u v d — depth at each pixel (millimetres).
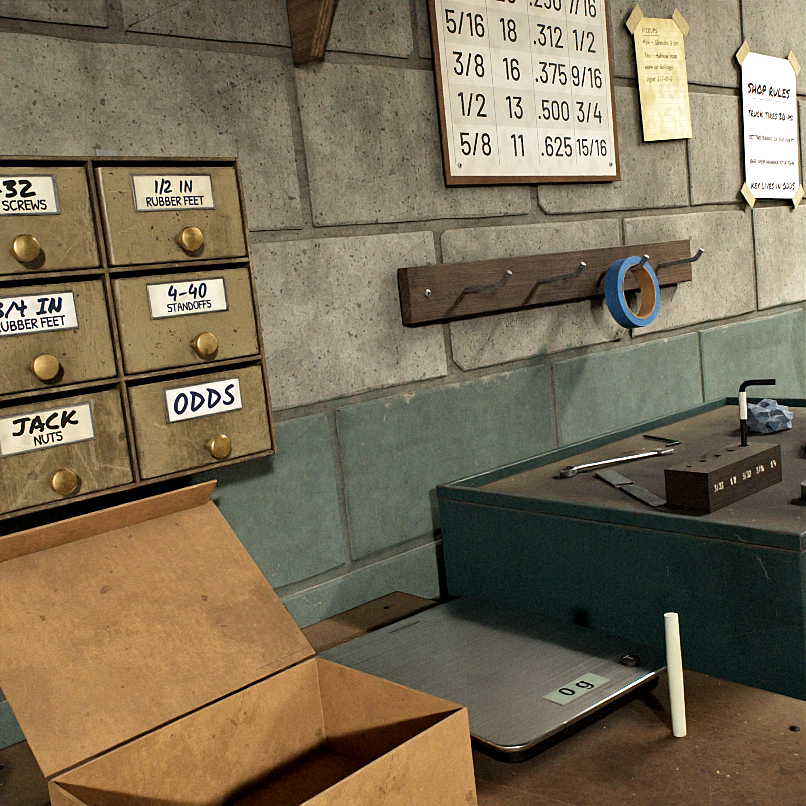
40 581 724
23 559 732
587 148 1410
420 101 1201
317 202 1099
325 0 1014
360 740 752
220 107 1011
